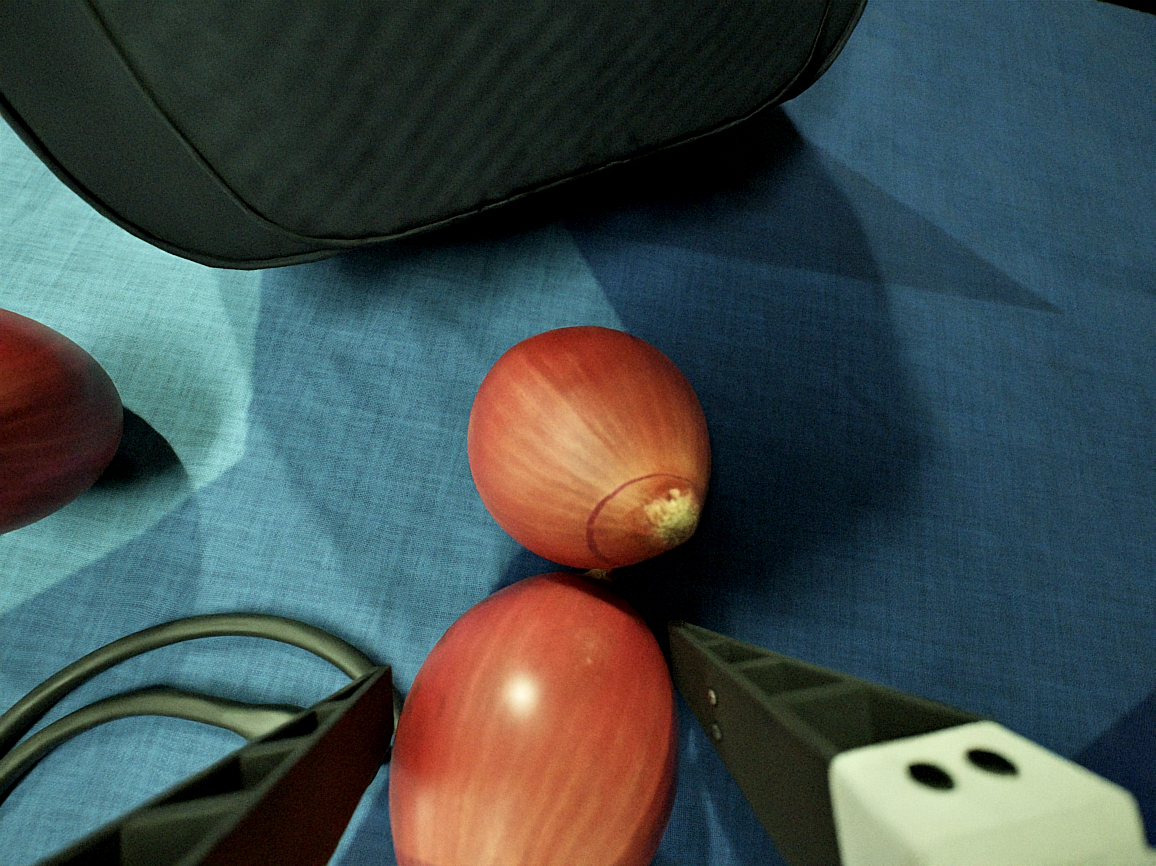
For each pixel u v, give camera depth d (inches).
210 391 6.34
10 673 5.28
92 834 1.98
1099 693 6.13
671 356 7.01
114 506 5.85
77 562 5.65
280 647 5.56
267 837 2.14
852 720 2.53
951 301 7.68
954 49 9.40
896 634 6.15
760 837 5.40
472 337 6.85
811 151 8.34
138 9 3.08
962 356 7.40
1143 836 5.70
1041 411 7.24
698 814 5.42
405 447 6.34
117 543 5.74
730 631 6.00
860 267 7.73
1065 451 7.08
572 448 3.59
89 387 4.91
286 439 6.24
